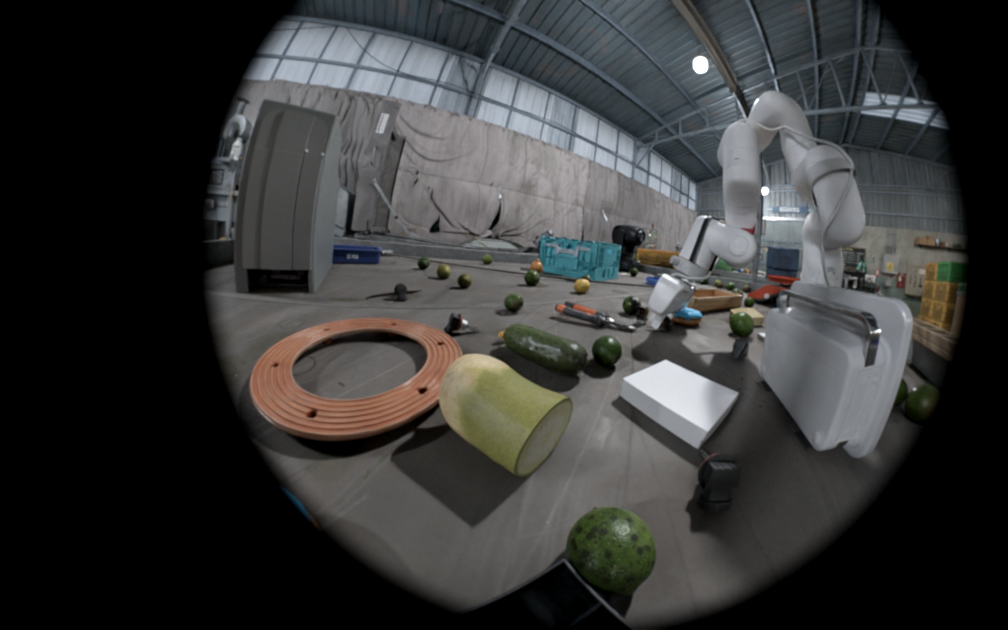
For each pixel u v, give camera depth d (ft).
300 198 0.799
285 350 0.345
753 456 0.399
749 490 0.292
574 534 0.193
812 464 0.292
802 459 0.325
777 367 0.684
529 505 0.294
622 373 0.936
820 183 0.862
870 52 4.252
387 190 6.706
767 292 2.647
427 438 0.398
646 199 20.308
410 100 8.021
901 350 0.208
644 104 15.022
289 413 0.190
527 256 5.098
